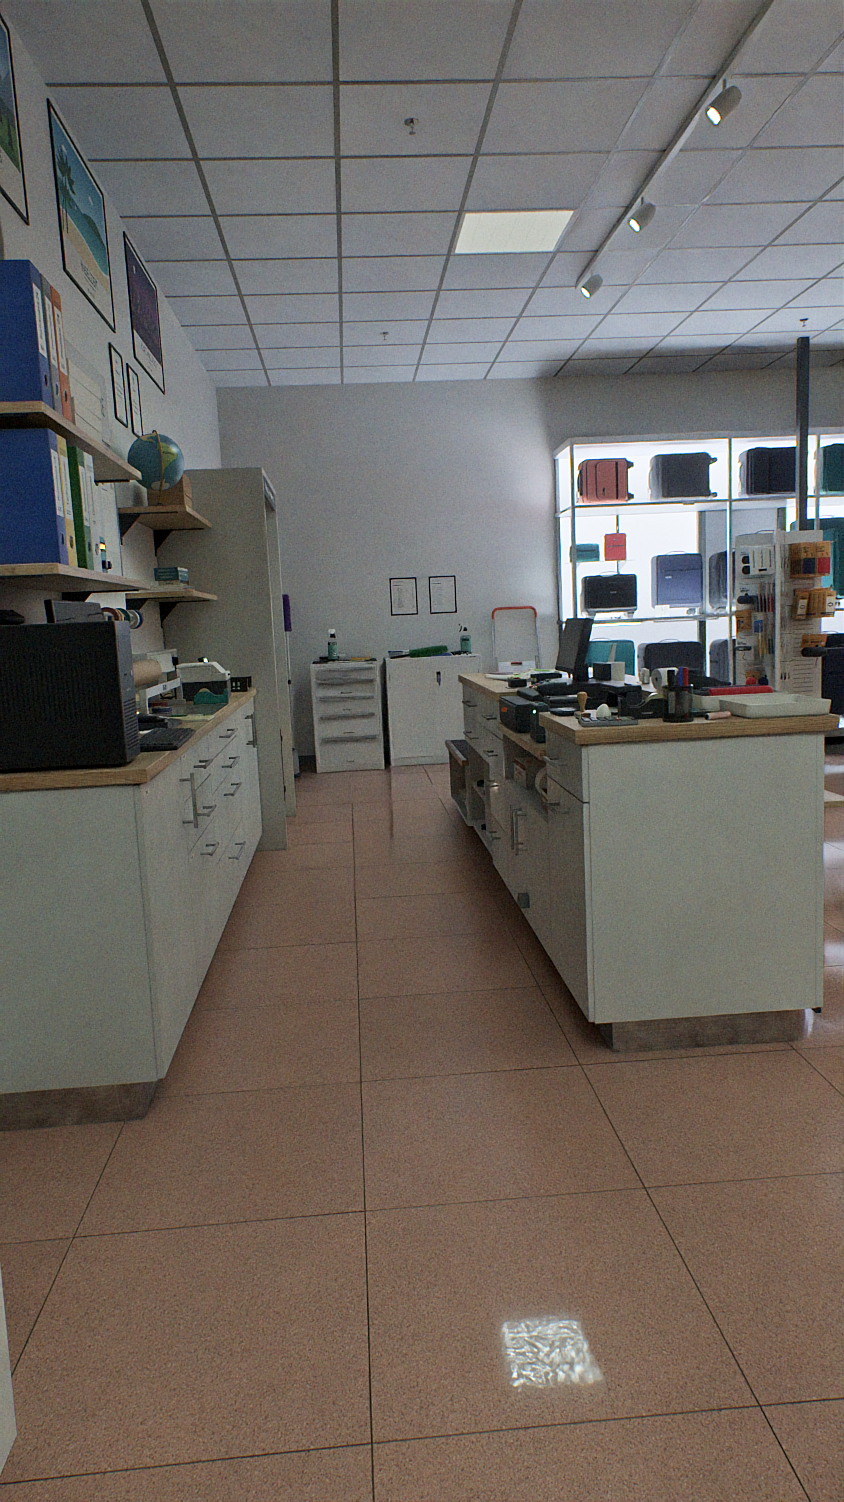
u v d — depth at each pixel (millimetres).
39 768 2550
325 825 6170
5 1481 1508
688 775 2716
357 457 8568
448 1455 1511
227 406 8439
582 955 2822
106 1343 1781
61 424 2509
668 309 6825
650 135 4312
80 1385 1687
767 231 5493
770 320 7224
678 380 8677
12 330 2359
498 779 4281
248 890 4743
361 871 4999
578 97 3965
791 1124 2406
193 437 6937
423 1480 1470
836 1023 2962
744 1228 2017
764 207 5159
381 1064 2825
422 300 6369
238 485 5287
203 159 4330
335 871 5024
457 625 8813
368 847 5519
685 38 3600
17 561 2437
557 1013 3124
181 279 5792
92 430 2963
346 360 7738
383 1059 2856
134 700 2622
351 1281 1911
